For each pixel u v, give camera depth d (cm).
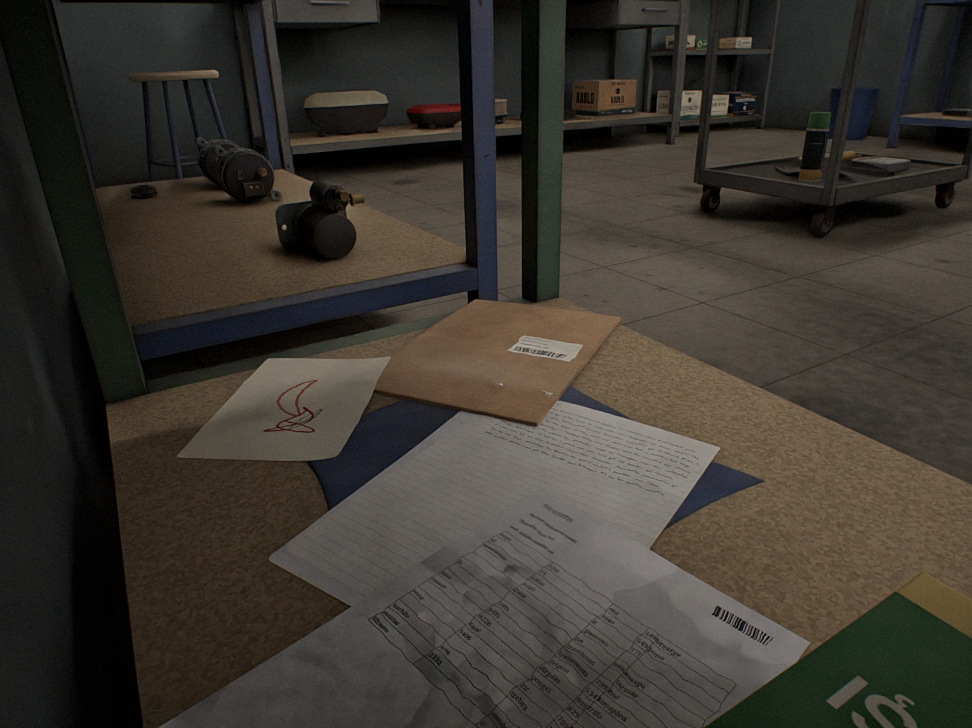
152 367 116.7
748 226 202.7
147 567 43.7
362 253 116.5
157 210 159.1
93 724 41.5
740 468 52.6
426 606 39.7
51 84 54.6
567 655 36.2
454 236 199.9
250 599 40.9
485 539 45.2
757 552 43.6
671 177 290.2
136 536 46.7
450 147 396.6
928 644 24.4
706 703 33.3
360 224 138.1
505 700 33.7
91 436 84.9
